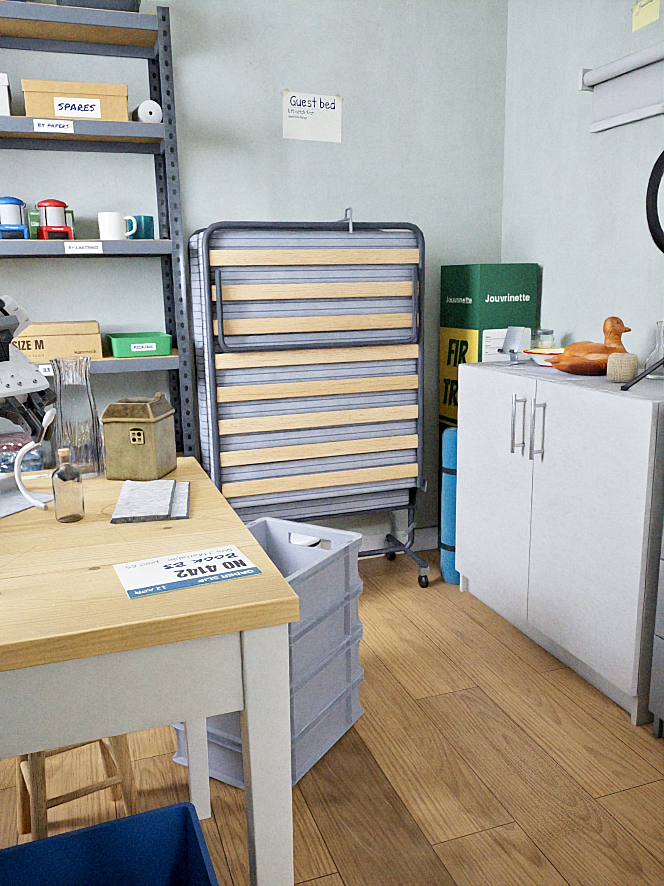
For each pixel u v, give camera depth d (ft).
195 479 4.135
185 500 3.684
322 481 8.073
